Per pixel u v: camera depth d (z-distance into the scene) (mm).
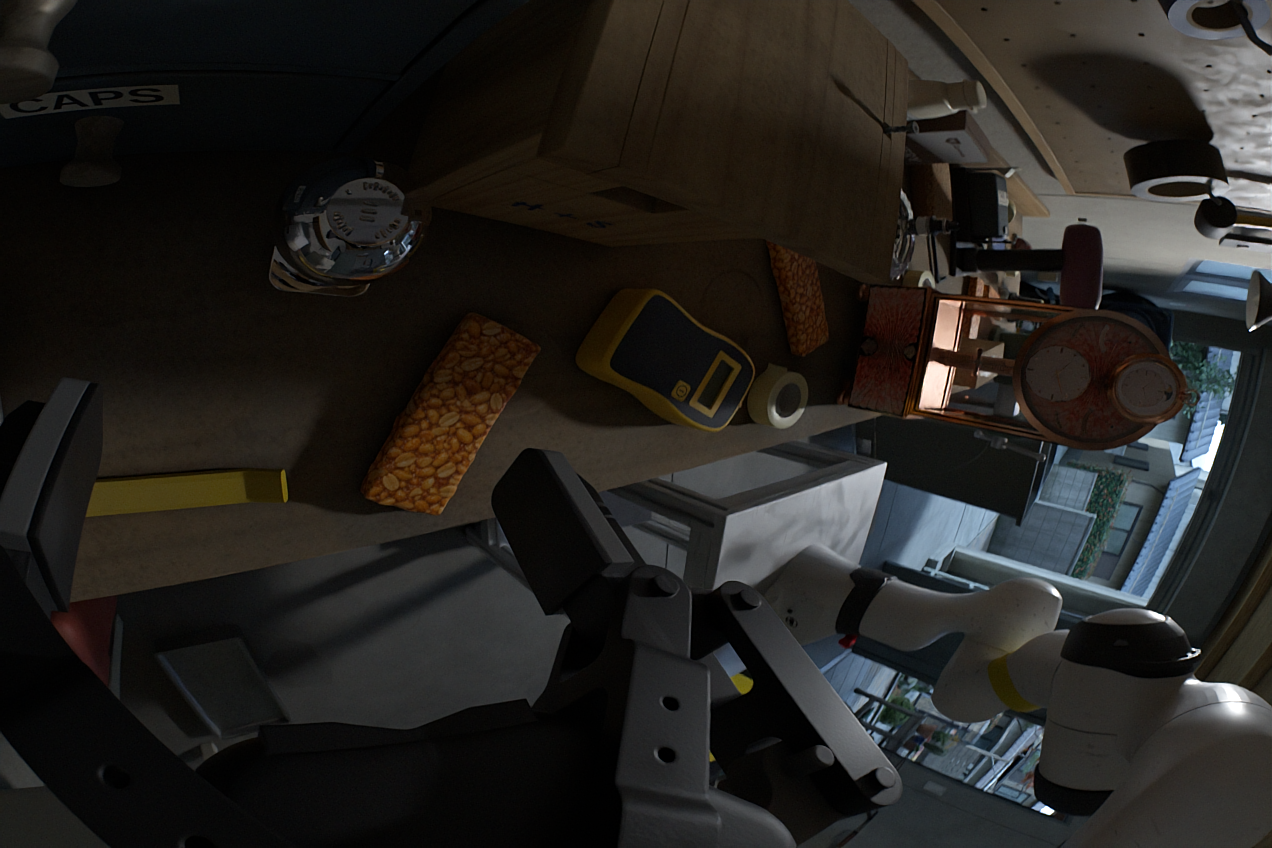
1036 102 353
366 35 88
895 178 185
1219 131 265
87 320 142
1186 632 2670
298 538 226
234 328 187
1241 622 2069
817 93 142
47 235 119
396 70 112
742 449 435
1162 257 1061
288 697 997
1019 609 554
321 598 1033
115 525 164
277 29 75
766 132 132
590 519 98
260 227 182
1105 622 296
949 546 4315
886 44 164
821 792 65
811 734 71
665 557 1771
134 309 155
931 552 4145
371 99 132
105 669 491
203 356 181
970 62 336
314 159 186
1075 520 5437
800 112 139
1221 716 139
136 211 143
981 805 1803
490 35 169
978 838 1570
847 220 168
